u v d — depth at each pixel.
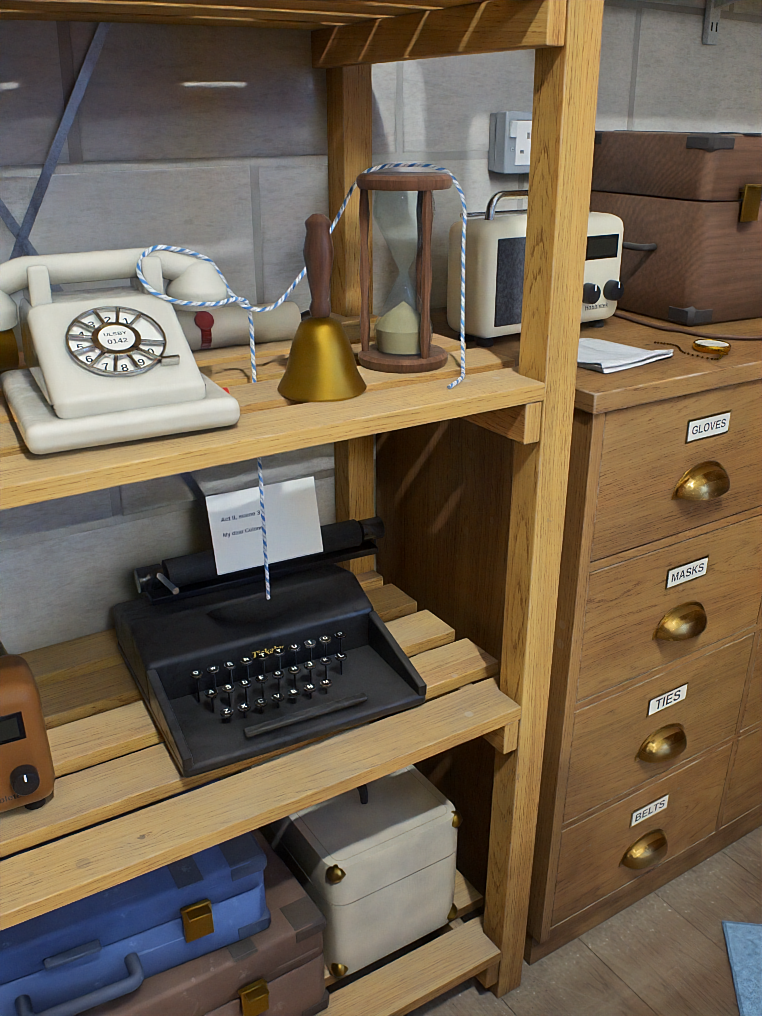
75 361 0.750
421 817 1.231
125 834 0.896
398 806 1.252
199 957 1.054
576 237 0.890
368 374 0.966
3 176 1.004
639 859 1.344
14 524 1.146
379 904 1.205
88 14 0.927
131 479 0.728
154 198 1.101
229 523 1.157
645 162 1.290
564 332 0.924
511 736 1.106
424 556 1.352
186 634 1.082
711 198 1.219
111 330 0.772
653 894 1.482
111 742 1.031
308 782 0.969
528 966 1.355
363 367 0.994
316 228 0.837
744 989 1.304
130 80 1.039
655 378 1.029
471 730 1.060
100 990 0.951
